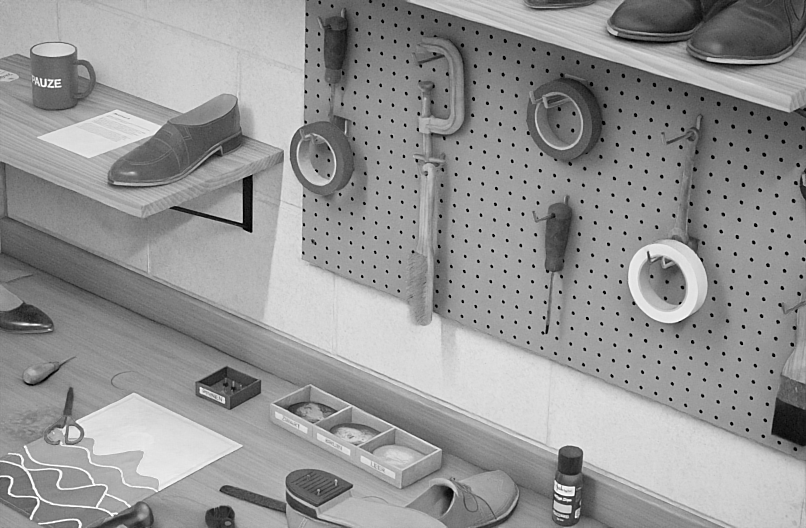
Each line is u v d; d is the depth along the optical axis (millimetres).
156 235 3538
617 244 2844
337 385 3303
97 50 3485
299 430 3211
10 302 3566
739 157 2664
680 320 2813
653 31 2360
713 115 2670
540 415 3074
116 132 3298
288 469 3124
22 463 3110
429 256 3034
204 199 3424
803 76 2291
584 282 2905
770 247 2677
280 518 2997
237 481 3087
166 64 3380
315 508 2674
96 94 3454
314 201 3217
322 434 3174
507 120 2904
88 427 3217
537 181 2903
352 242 3190
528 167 2906
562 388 3028
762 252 2687
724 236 2720
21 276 3702
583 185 2850
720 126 2668
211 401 3307
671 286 2804
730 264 2727
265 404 3308
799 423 2700
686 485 2929
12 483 3056
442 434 3179
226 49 3279
